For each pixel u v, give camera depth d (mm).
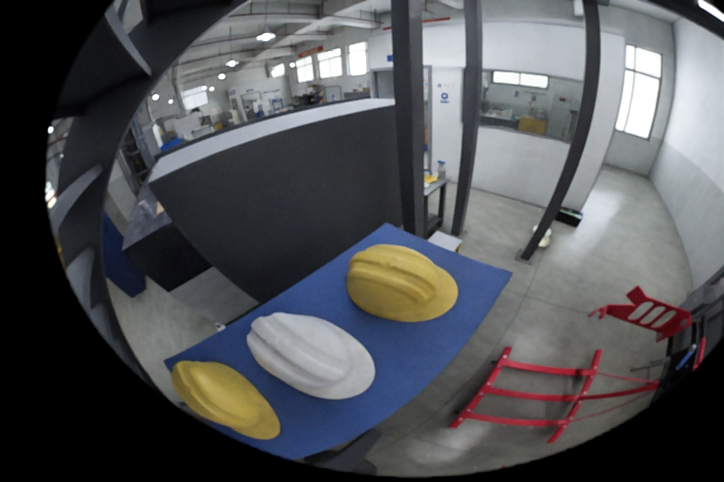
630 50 2490
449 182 3521
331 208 1089
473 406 554
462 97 2680
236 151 619
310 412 132
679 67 1623
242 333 298
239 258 707
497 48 2065
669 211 2152
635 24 1901
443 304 434
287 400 149
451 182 3518
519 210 2746
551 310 1330
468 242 2261
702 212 1178
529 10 3289
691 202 1529
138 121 1769
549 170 2472
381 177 1337
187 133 4414
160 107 6499
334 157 1002
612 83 1505
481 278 514
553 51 1720
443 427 415
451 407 610
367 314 419
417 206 1301
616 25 2263
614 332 874
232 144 624
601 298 1283
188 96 7944
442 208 2328
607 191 3027
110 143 155
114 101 132
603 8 2166
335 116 923
